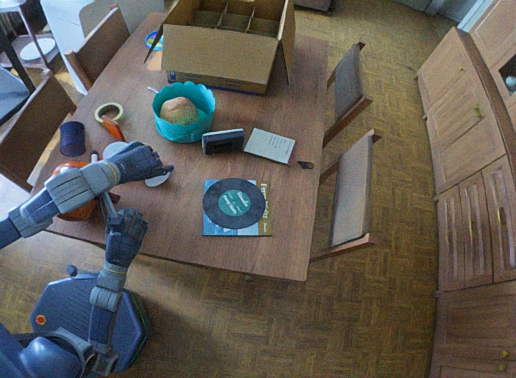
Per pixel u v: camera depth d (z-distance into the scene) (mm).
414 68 2513
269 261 838
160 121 856
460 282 1413
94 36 981
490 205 1333
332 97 2149
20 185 867
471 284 1324
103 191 507
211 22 1096
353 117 1085
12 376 379
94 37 982
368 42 2569
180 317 1409
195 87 925
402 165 1982
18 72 1388
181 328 1386
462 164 1630
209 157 946
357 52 1105
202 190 897
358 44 1139
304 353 1410
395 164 1976
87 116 951
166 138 954
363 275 1625
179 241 826
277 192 928
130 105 991
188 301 1448
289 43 985
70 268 658
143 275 1467
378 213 1800
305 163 985
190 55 857
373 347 1459
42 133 904
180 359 1320
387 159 1982
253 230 861
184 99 884
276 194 925
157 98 891
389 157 1993
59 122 978
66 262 1425
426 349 1480
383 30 2734
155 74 1065
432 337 1514
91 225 805
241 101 1058
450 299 1446
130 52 1104
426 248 1748
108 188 514
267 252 848
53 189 437
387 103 2222
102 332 687
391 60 2498
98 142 915
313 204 929
